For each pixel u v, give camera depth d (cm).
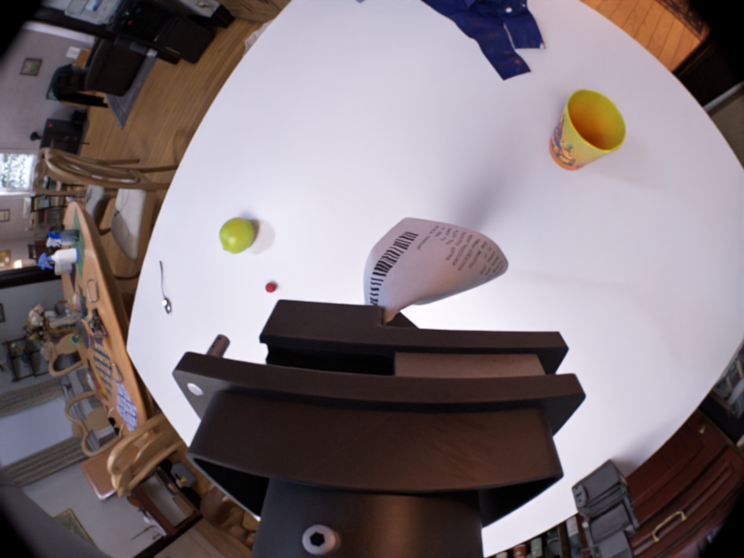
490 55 33.4
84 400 212.1
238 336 58.5
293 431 5.3
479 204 38.8
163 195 178.0
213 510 121.5
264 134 50.0
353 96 42.9
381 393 5.8
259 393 5.8
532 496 5.0
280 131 48.7
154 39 110.0
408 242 14.6
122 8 68.9
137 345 80.8
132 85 199.0
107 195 148.5
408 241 14.7
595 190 31.8
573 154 26.7
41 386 163.5
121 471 67.9
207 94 152.6
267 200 51.3
